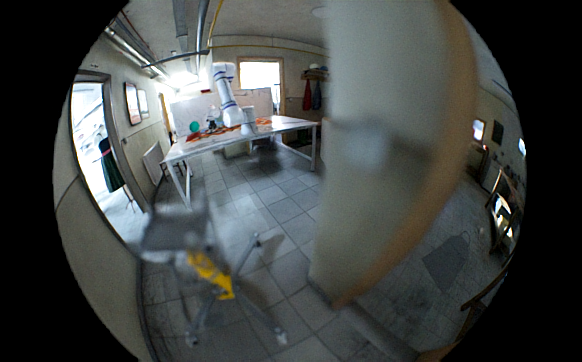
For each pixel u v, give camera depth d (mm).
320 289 823
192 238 388
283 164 2611
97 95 886
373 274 370
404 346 295
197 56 1978
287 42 2335
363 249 407
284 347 507
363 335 508
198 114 2049
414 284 717
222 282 749
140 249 356
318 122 3685
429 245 980
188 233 474
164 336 344
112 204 1533
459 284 460
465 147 115
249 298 818
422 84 152
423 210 211
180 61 2236
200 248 417
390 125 241
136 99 1403
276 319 689
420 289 656
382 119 252
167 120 3699
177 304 649
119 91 833
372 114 267
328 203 503
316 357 426
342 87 302
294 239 1294
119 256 561
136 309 378
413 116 193
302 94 3163
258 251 1185
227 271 998
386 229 316
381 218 324
